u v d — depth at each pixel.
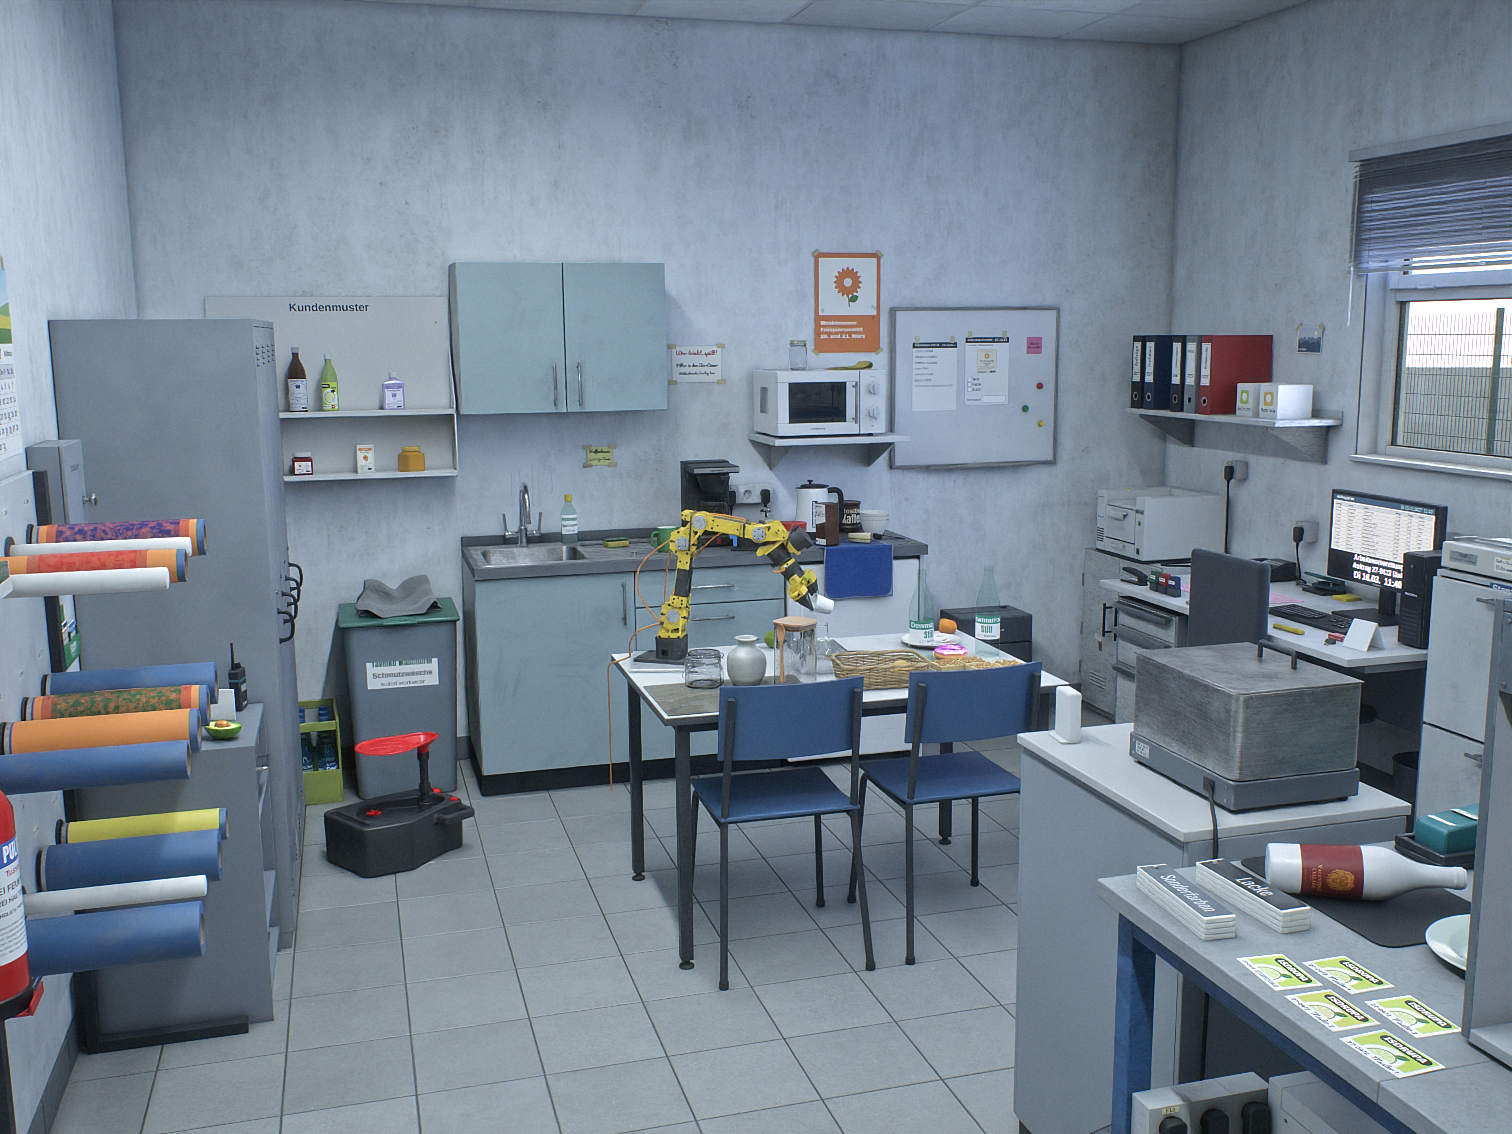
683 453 5.974
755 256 5.926
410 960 4.021
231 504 3.869
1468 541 4.254
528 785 5.485
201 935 2.841
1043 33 6.034
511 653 5.313
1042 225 6.266
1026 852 2.969
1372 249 5.165
